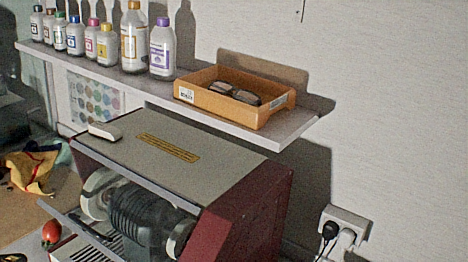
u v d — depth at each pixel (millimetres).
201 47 1088
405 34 777
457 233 843
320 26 876
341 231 953
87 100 1459
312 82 933
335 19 851
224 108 868
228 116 868
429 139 818
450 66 747
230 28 1014
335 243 1048
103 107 1415
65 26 1182
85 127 1528
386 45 807
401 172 878
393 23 784
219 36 1041
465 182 800
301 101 967
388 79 828
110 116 1408
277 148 801
